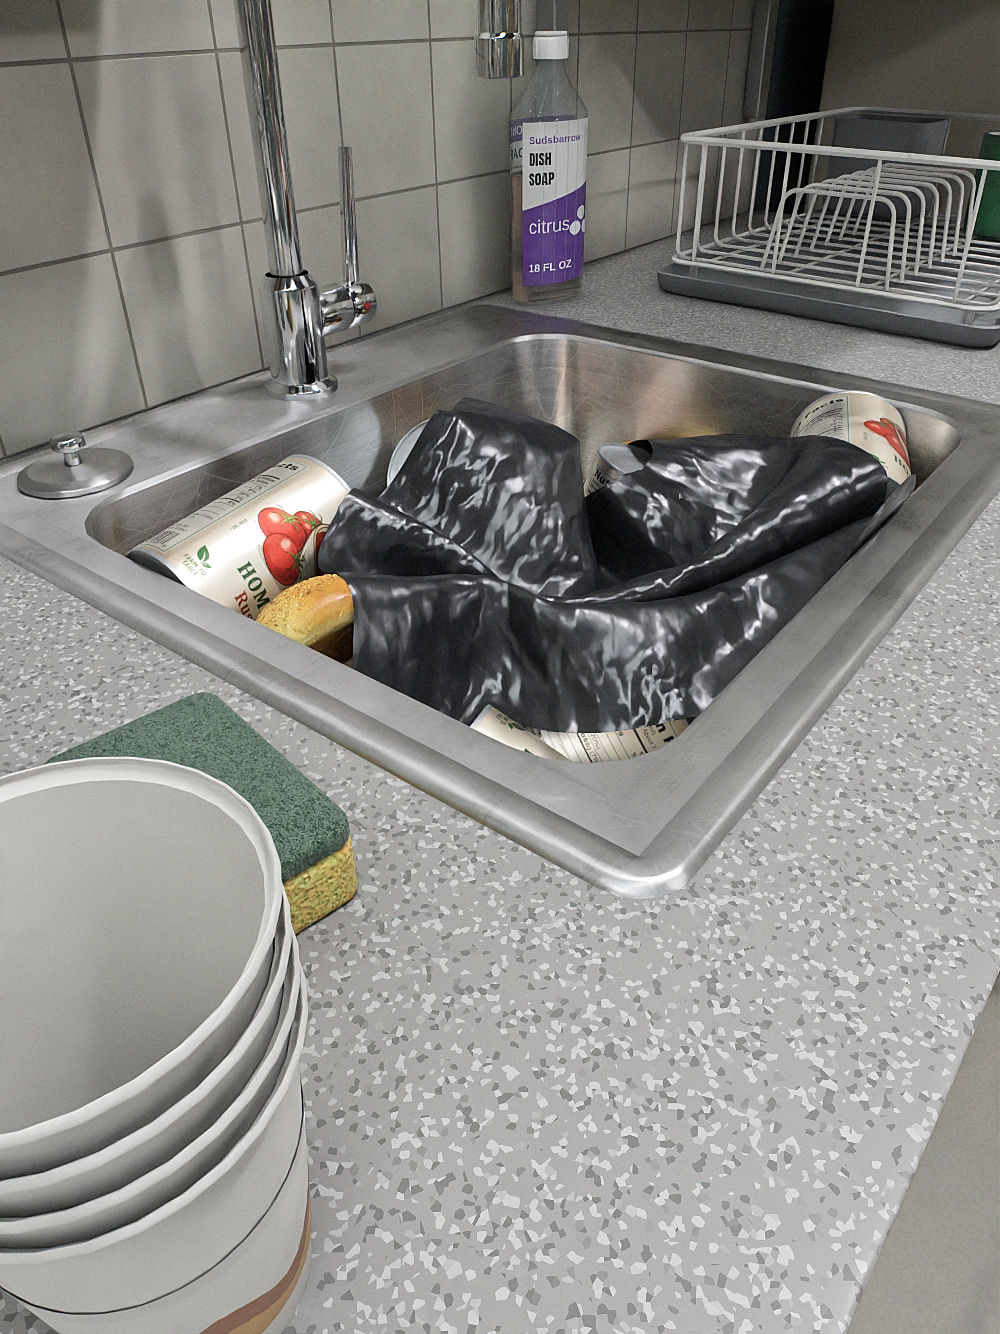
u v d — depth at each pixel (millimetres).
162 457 593
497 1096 244
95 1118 120
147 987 196
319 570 516
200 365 693
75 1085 196
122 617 437
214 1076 130
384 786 343
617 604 509
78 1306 149
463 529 583
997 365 731
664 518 604
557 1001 267
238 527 489
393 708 377
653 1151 231
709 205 1202
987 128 1131
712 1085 245
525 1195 223
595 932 287
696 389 749
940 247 1076
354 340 805
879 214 1072
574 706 500
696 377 745
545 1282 207
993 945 280
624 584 538
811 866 308
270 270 642
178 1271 151
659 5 974
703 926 288
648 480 618
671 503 613
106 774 171
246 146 658
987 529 502
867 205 1075
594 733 501
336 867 285
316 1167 229
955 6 1092
